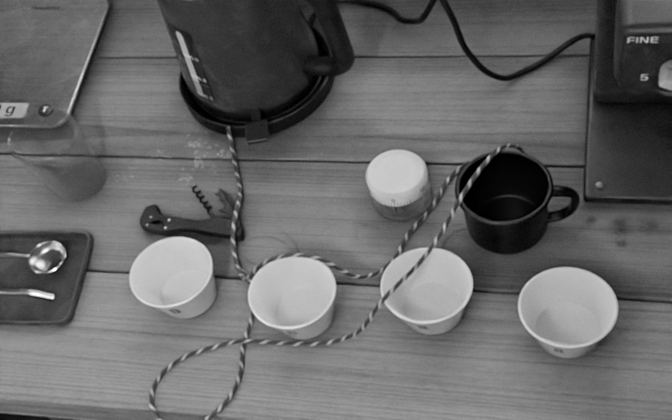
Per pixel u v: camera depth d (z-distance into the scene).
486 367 0.919
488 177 0.980
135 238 1.076
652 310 0.918
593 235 0.972
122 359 0.998
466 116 1.080
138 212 1.095
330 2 0.968
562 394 0.891
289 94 1.092
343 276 1.001
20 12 1.284
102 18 1.249
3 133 1.199
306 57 1.086
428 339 0.945
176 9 0.984
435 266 0.948
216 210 1.076
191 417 0.961
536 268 0.964
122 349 1.004
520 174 0.971
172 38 1.047
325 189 1.063
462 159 1.050
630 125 1.016
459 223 1.008
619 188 0.979
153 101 1.181
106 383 0.986
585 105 1.057
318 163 1.084
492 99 1.085
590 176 0.993
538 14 1.139
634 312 0.920
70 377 0.998
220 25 0.988
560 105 1.064
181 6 0.976
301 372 0.952
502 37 1.131
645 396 0.876
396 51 1.150
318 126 1.112
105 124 1.175
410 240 1.008
